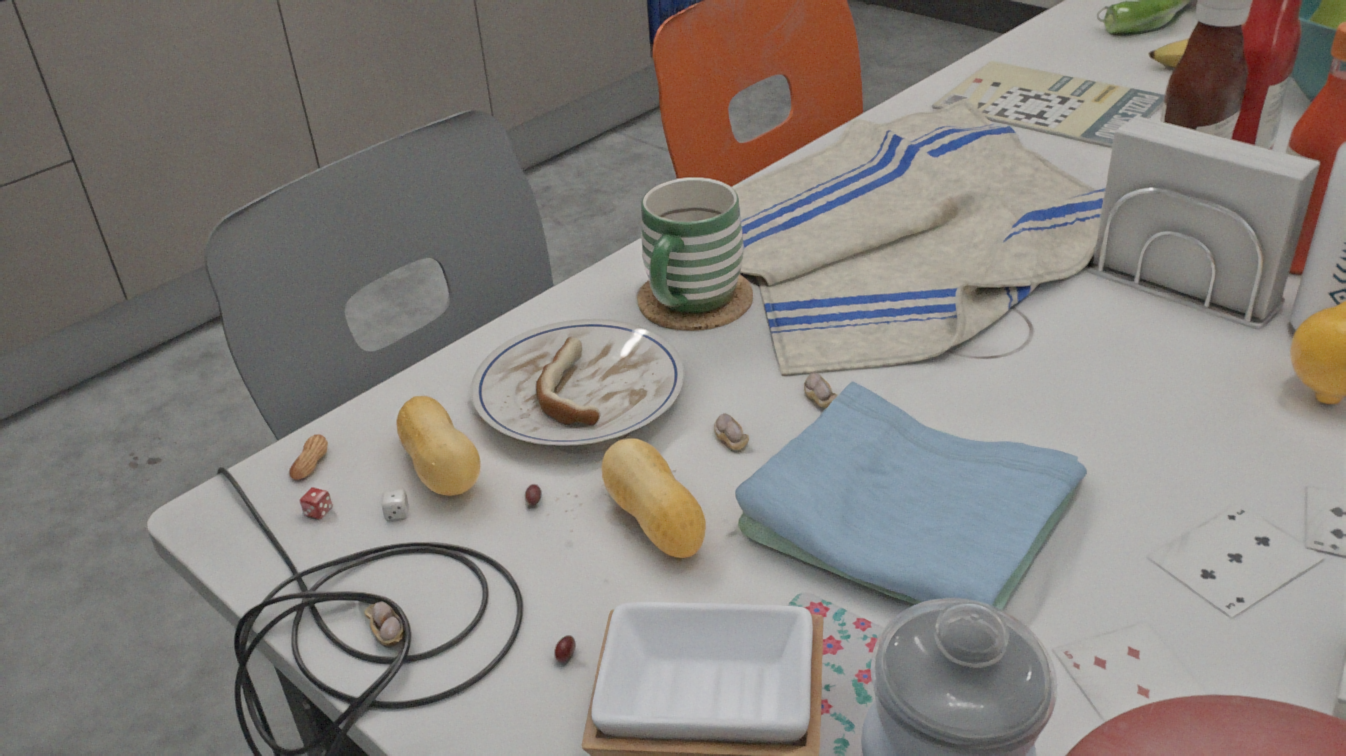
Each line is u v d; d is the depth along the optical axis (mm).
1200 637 709
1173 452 844
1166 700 548
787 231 1120
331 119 2438
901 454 834
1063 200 1106
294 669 733
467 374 972
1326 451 836
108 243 2194
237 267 1102
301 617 765
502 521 827
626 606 690
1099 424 874
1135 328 970
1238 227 939
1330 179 883
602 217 2729
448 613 760
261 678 1686
